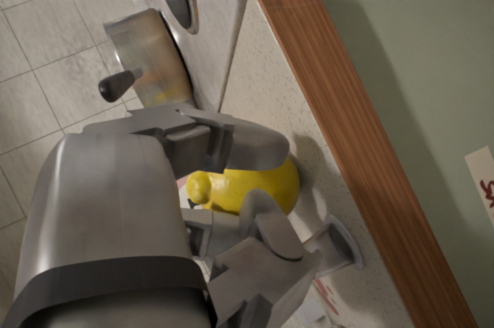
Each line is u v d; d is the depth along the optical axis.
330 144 0.157
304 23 0.158
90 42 0.717
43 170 0.083
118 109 0.718
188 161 0.128
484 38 0.204
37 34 0.701
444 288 0.162
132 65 0.485
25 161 0.684
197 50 0.383
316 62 0.158
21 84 0.691
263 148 0.146
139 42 0.485
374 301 0.201
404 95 0.193
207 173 0.194
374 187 0.159
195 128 0.130
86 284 0.053
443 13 0.200
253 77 0.223
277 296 0.093
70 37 0.711
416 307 0.159
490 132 0.201
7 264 0.669
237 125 0.144
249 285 0.094
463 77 0.200
